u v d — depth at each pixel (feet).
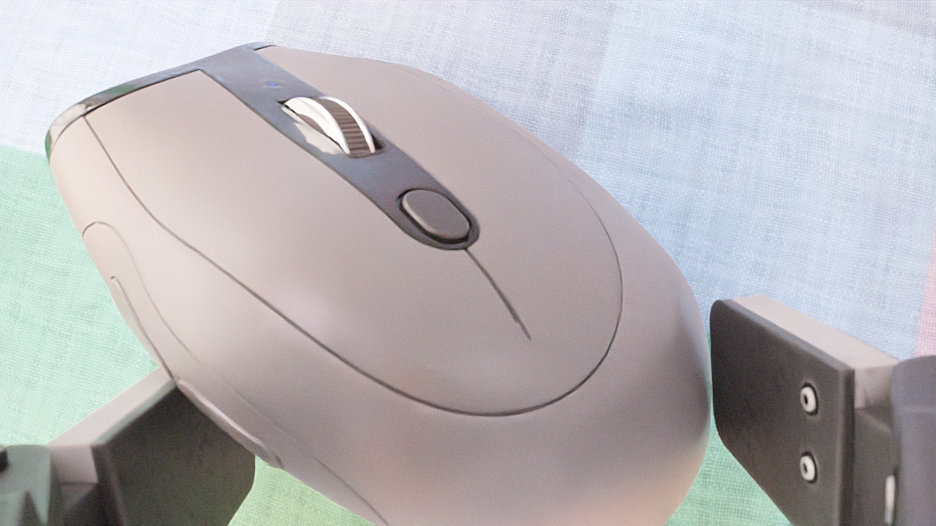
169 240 0.240
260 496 0.427
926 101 0.440
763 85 0.450
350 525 0.419
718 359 0.318
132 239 0.250
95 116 0.285
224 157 0.278
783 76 0.450
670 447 0.285
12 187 0.479
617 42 0.463
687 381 0.302
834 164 0.437
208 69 0.351
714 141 0.446
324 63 0.385
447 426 0.224
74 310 0.458
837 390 0.205
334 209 0.254
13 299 0.464
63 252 0.467
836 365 0.208
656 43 0.461
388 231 0.252
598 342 0.266
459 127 0.338
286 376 0.215
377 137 0.308
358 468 0.225
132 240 0.250
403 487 0.229
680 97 0.453
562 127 0.455
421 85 0.379
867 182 0.433
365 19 0.481
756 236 0.433
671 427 0.286
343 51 0.477
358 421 0.218
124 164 0.269
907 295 0.419
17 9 0.507
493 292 0.251
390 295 0.230
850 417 0.205
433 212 0.268
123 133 0.280
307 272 0.226
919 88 0.442
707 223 0.437
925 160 0.433
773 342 0.252
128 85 0.311
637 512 0.276
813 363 0.220
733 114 0.448
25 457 0.186
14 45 0.502
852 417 0.205
